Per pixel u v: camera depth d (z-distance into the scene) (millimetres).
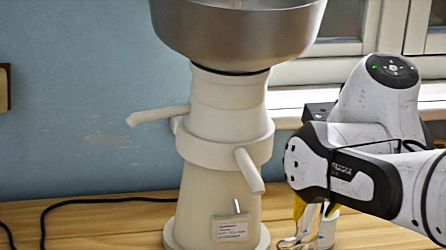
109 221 1867
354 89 1284
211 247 1751
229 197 1721
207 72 1635
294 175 1239
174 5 1535
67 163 1930
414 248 1864
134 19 1845
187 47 1559
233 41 1528
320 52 2112
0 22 1775
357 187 1117
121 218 1880
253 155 1686
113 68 1874
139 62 1884
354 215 1957
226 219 1721
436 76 2205
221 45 1534
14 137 1876
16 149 1888
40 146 1899
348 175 1133
